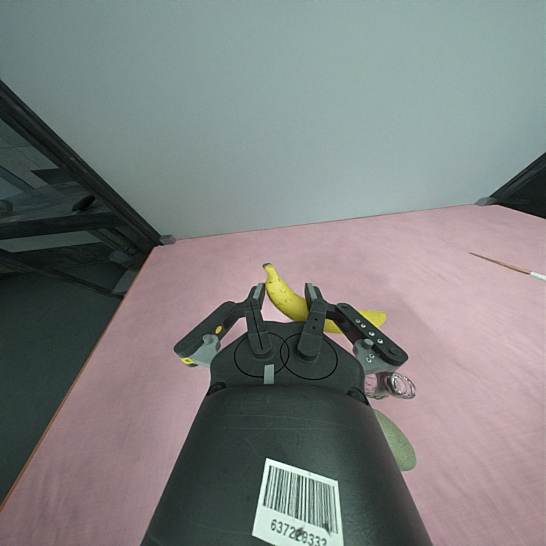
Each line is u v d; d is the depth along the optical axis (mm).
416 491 183
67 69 260
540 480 184
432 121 404
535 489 179
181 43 256
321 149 422
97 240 1348
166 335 337
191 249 568
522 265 425
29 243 1272
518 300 351
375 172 503
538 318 320
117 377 285
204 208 521
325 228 622
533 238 506
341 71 308
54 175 874
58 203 628
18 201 679
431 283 398
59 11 220
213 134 361
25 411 761
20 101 277
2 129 725
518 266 423
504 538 160
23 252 1338
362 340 101
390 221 634
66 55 249
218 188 471
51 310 1196
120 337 340
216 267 489
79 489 197
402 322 329
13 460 647
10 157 811
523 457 196
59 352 960
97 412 251
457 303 354
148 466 207
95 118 312
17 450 667
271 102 330
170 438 225
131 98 297
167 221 543
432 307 350
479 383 250
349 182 519
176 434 228
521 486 181
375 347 91
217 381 75
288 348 90
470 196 662
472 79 346
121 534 174
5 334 1070
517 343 289
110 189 418
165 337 334
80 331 1055
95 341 998
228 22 246
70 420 245
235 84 301
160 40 251
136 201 467
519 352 278
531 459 195
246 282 436
